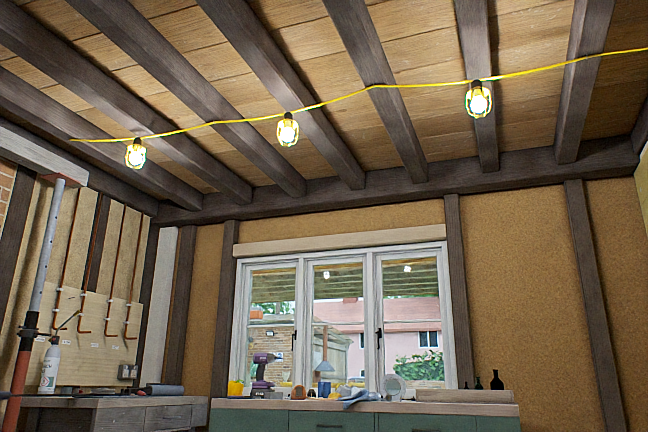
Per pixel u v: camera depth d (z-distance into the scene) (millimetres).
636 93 2395
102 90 2247
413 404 2225
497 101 2471
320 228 3465
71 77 2096
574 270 2812
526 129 2731
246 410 2492
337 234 3322
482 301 2932
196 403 3114
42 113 2414
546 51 2106
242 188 3391
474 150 2975
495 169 2915
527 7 1868
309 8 1883
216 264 3674
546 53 2119
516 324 2829
